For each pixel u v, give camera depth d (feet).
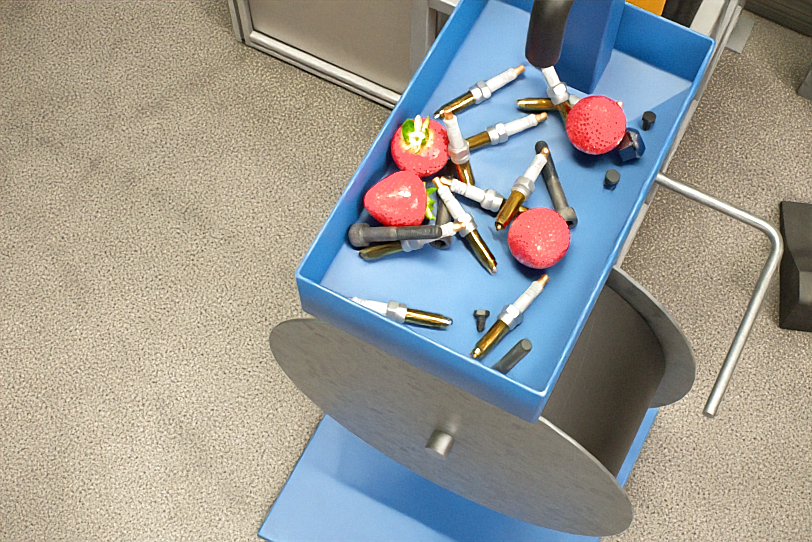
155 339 5.527
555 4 2.273
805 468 5.227
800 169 5.852
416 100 2.859
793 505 5.159
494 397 2.592
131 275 5.664
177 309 5.588
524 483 3.910
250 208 5.803
